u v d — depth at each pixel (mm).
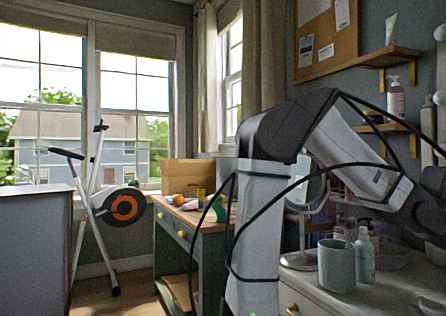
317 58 1340
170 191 2015
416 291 657
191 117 2927
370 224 803
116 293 2149
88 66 2536
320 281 668
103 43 2603
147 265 2688
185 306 1666
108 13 2596
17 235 1418
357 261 692
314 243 1203
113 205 2304
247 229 358
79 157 2213
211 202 421
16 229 1416
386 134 1040
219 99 2441
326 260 651
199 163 2095
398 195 410
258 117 361
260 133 341
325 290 649
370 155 410
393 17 941
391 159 1023
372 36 1095
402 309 582
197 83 2521
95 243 2520
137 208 2384
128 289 2262
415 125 913
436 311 545
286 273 754
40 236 1471
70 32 2493
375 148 1079
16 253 1416
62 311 1525
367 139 1109
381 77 1053
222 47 2457
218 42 2451
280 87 1457
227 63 2480
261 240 361
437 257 802
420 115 867
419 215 410
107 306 2020
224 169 2256
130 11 2699
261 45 1551
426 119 850
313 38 1363
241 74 1713
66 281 1530
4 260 1393
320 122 378
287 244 1083
